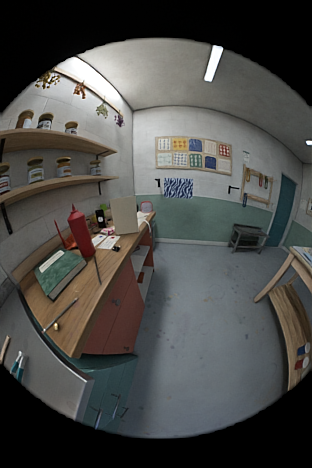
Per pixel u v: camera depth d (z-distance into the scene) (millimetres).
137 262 944
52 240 399
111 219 807
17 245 158
